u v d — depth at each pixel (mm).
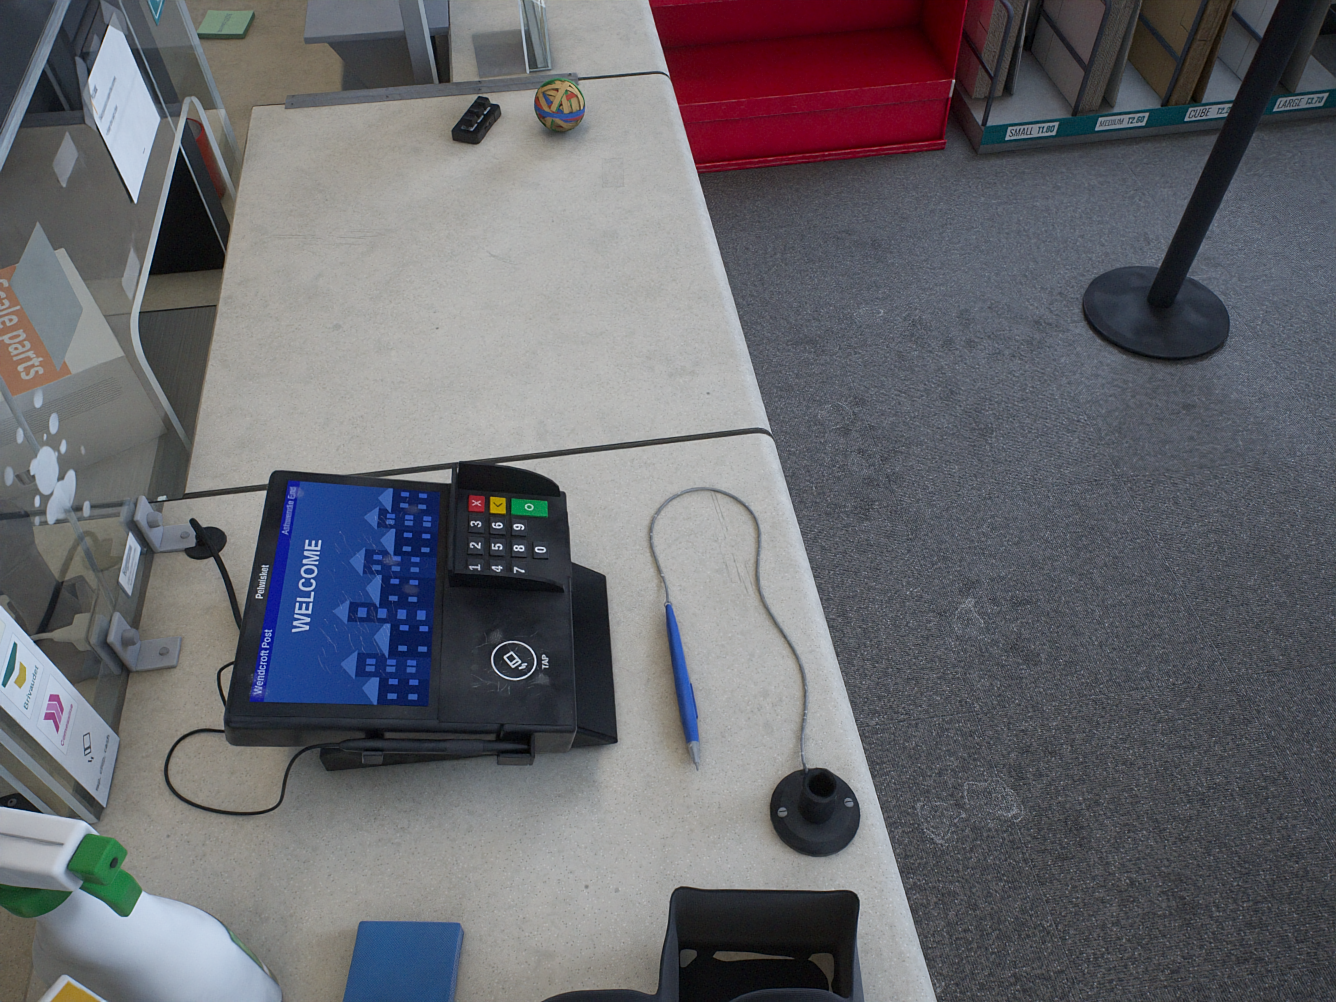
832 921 642
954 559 2209
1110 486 2329
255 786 752
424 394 997
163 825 735
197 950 564
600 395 994
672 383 1004
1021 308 2704
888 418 2466
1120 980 1690
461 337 1047
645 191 1198
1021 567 2194
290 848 723
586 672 780
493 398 993
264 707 645
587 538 888
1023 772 1910
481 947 681
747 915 637
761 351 2614
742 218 2956
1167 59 3117
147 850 724
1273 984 1687
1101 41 2968
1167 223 2916
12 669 644
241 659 661
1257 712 1983
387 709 663
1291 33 2100
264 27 1815
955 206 2979
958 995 1677
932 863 1808
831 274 2798
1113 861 1809
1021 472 2357
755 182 3063
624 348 1035
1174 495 2312
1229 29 3252
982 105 3165
